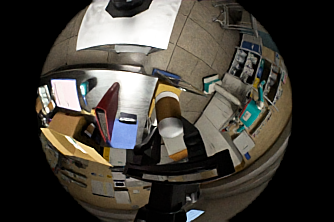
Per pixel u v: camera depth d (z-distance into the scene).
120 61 0.870
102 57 0.709
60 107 0.182
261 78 0.738
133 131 0.554
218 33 0.816
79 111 0.291
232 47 1.061
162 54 1.000
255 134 0.843
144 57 0.956
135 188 1.456
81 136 0.270
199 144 0.067
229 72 1.440
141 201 1.085
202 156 0.056
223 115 1.532
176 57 1.086
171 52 1.011
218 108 1.715
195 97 1.811
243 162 0.884
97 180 1.037
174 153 1.462
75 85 0.201
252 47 0.546
